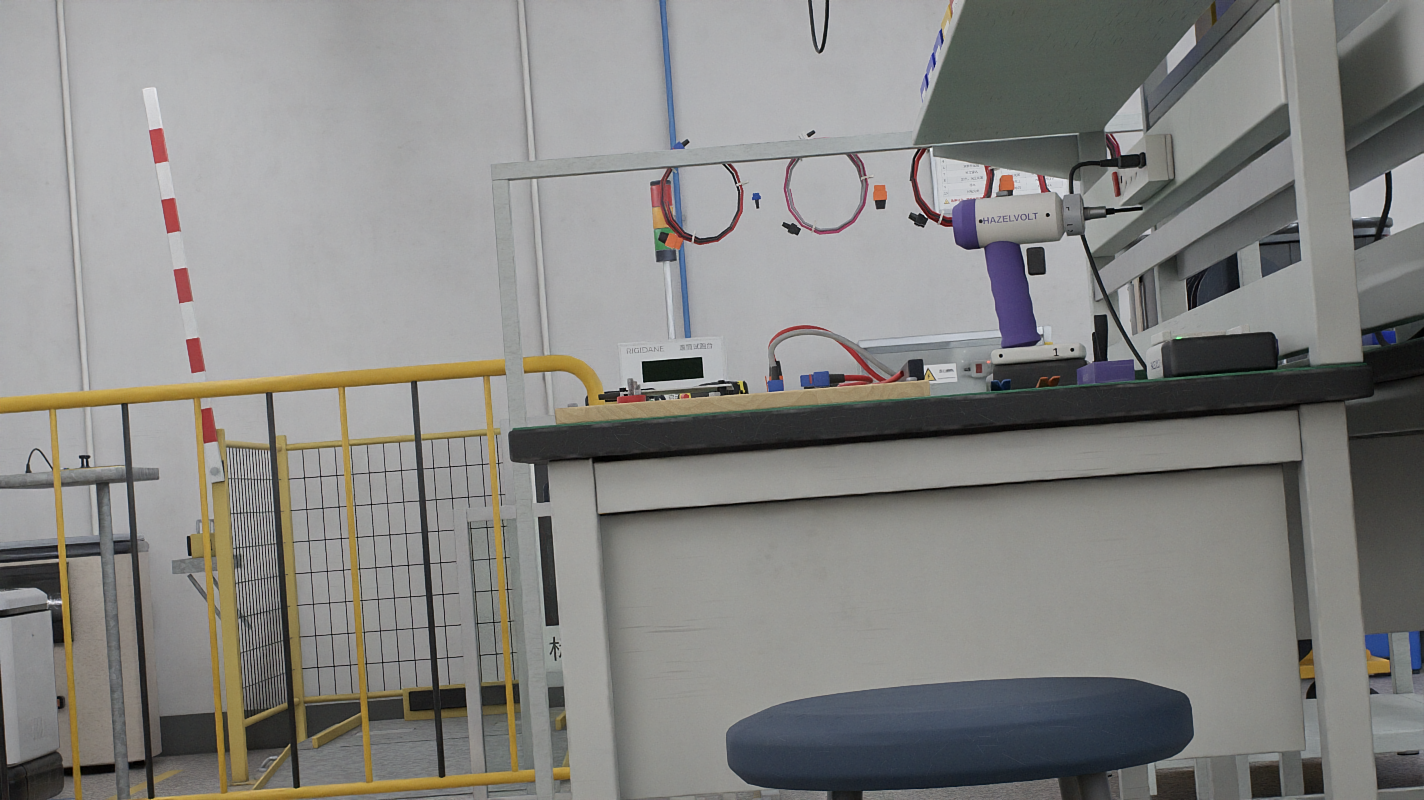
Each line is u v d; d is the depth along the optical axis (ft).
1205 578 8.396
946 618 8.410
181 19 30.783
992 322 30.472
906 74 30.582
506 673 18.055
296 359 30.630
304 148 30.705
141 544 29.455
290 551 29.806
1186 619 8.393
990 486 8.421
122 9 30.801
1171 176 10.636
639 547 8.438
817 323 30.514
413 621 30.507
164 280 30.692
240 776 26.458
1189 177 10.325
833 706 6.818
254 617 27.795
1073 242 30.480
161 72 30.768
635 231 30.593
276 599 30.549
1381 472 12.311
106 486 22.454
